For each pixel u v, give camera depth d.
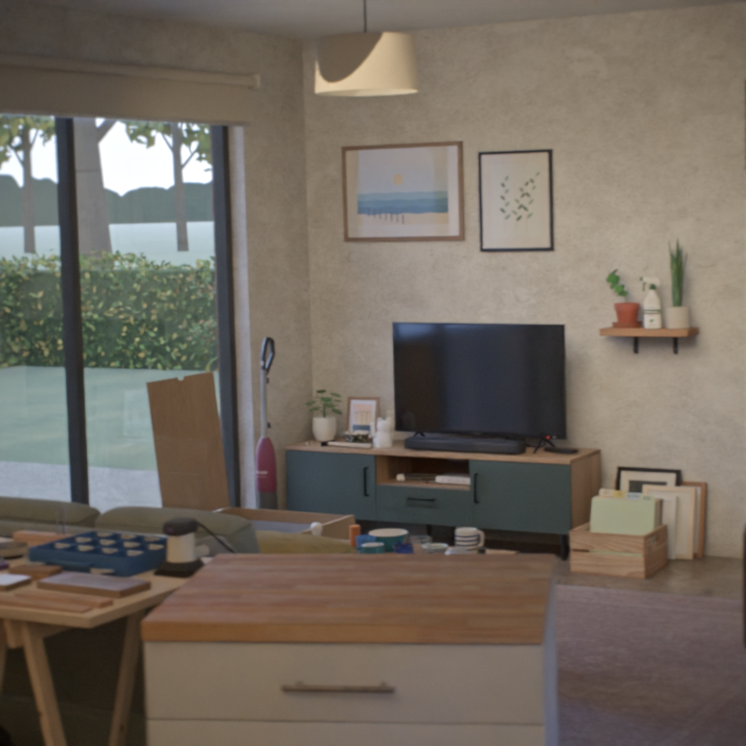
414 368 8.804
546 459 8.231
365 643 3.264
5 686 5.087
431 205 8.878
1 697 5.087
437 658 3.248
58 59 7.342
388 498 8.672
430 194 8.875
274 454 8.505
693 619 7.047
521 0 7.688
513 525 8.349
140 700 4.846
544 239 8.593
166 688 3.327
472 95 8.722
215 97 8.452
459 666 3.244
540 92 8.542
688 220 8.239
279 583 3.611
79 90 7.544
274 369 9.005
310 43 9.148
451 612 3.312
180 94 8.197
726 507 8.283
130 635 4.630
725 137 8.113
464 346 8.644
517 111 8.612
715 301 8.212
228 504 8.491
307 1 7.515
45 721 4.065
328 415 9.313
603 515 8.139
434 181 8.857
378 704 3.272
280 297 9.040
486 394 8.606
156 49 8.050
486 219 8.736
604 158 8.414
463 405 8.678
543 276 8.629
